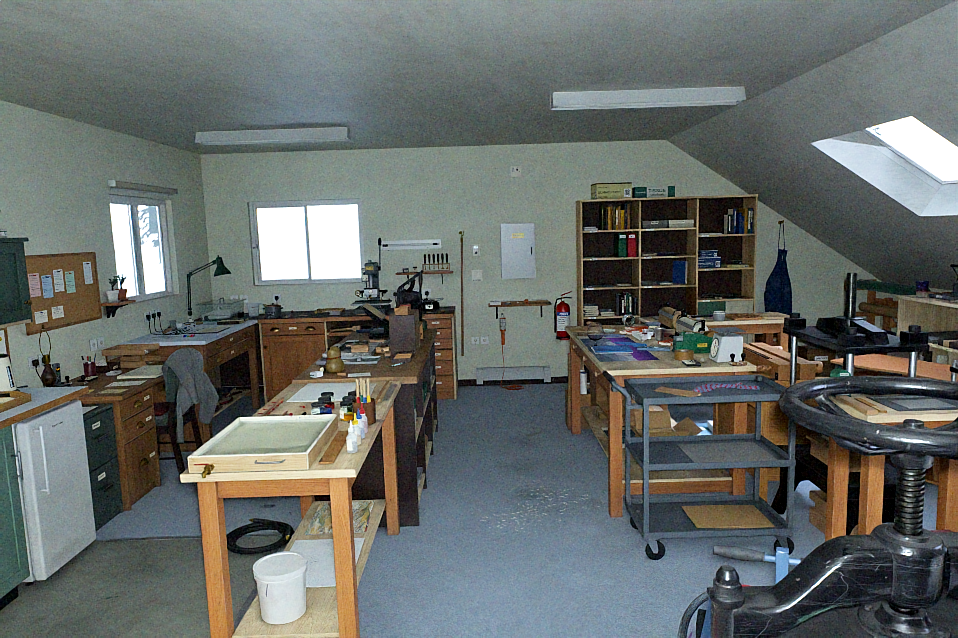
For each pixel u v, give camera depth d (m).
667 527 3.572
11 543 3.220
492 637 2.889
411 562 3.567
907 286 6.113
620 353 4.384
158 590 3.362
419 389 4.491
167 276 6.562
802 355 7.376
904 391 1.247
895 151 5.092
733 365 3.909
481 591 3.259
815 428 1.041
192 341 5.494
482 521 4.041
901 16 3.041
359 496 3.979
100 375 4.935
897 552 1.094
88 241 5.107
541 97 4.665
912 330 3.276
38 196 4.541
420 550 3.698
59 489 3.544
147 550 3.799
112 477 4.226
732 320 5.706
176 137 5.973
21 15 2.662
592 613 3.044
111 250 5.423
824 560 1.121
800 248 7.381
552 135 6.605
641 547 3.653
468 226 7.339
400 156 7.241
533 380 7.551
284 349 6.889
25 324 4.362
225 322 6.461
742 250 7.359
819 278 7.424
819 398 1.248
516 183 7.281
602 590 3.234
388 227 7.338
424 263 7.286
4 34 2.896
